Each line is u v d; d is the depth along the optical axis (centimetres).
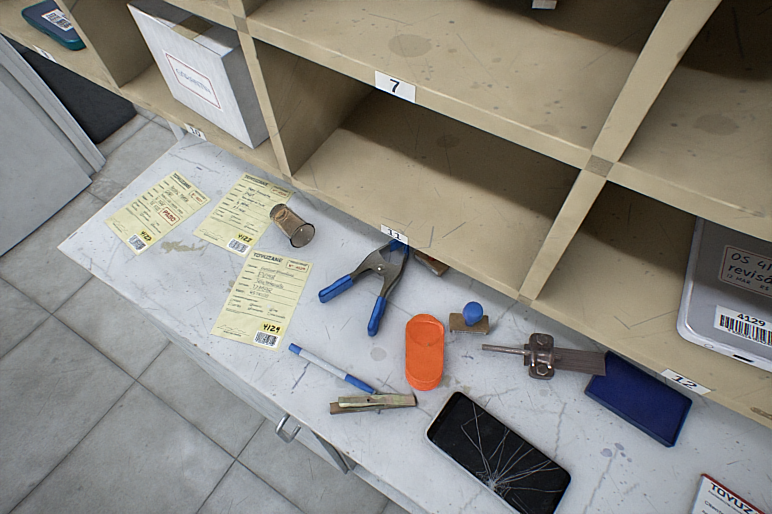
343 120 41.3
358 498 134.7
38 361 159.8
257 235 75.4
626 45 24.1
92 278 176.5
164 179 82.4
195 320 67.9
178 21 34.7
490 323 66.1
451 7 26.4
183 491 137.1
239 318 67.7
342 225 76.0
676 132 20.8
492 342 64.6
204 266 72.7
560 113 21.7
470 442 57.0
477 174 37.7
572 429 58.4
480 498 54.7
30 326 166.8
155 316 68.5
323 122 38.6
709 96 21.9
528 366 62.7
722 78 22.5
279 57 30.5
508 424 58.9
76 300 171.7
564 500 54.3
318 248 73.8
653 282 32.1
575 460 56.5
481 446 56.7
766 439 57.5
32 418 150.0
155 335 163.4
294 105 34.2
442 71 23.5
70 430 147.5
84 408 150.9
